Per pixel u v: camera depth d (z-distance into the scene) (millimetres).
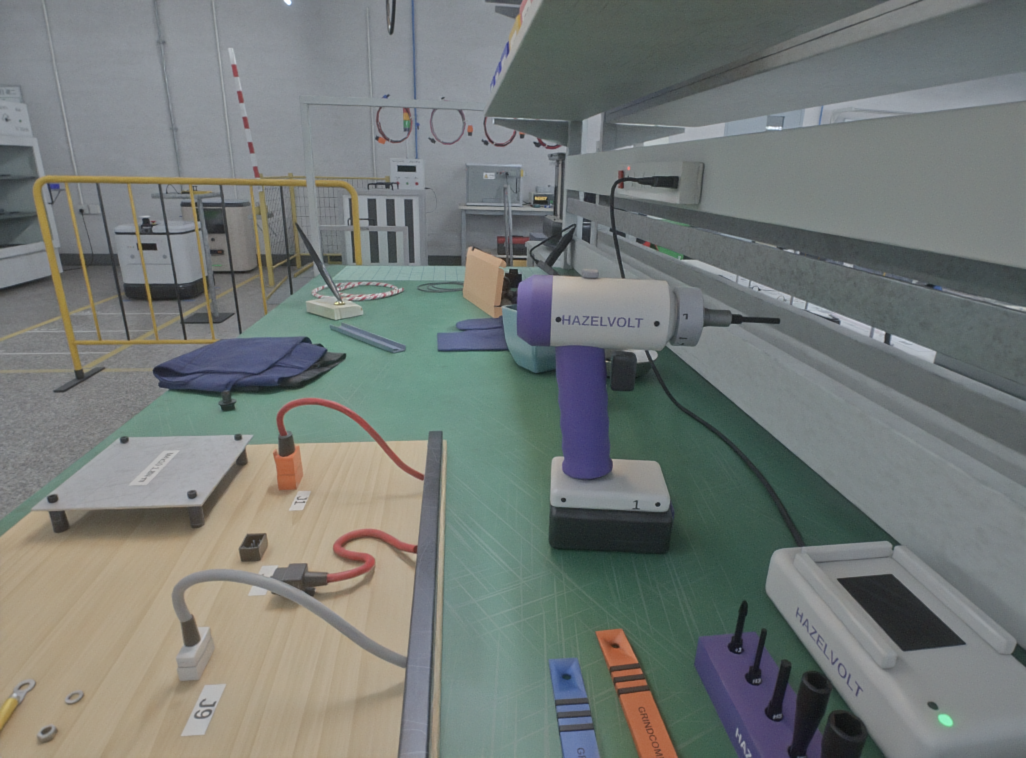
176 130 5821
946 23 510
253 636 332
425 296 1321
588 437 430
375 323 1079
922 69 713
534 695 319
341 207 3817
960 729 261
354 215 2798
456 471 558
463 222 5835
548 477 553
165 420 643
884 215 421
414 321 1102
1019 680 287
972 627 319
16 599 350
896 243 410
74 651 314
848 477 489
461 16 5833
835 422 506
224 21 5562
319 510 459
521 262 4897
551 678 328
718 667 314
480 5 5822
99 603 350
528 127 1628
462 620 372
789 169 543
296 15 5631
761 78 833
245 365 761
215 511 451
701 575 422
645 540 437
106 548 401
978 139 341
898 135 405
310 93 5880
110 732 270
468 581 408
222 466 471
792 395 572
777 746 270
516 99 1186
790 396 576
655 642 359
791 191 540
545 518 487
